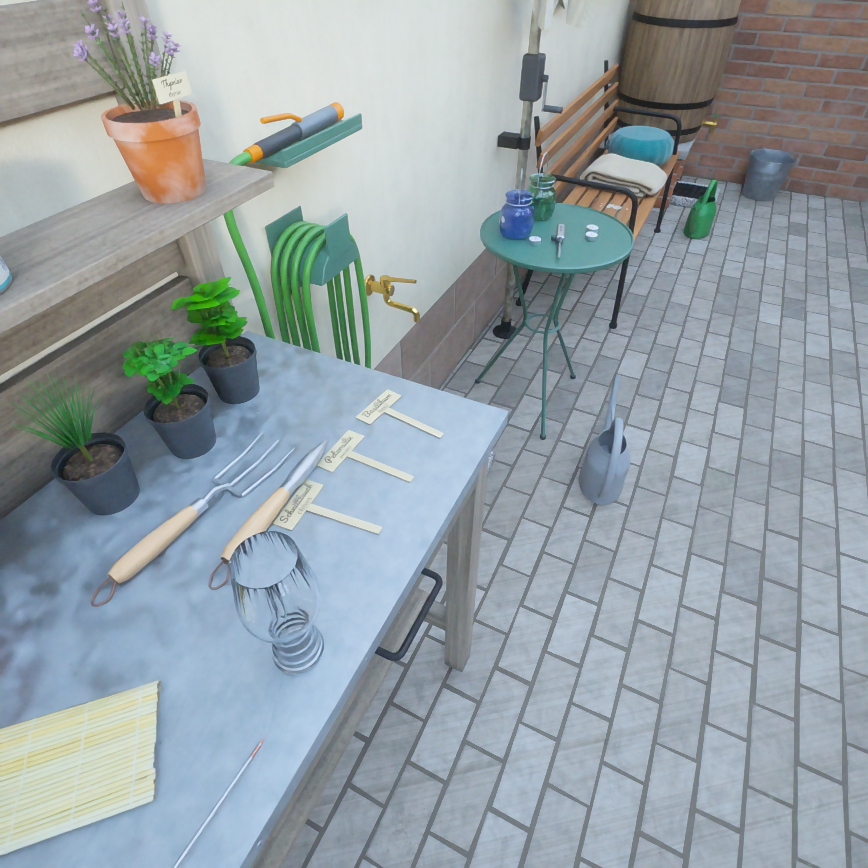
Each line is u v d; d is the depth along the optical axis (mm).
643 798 1295
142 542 695
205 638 634
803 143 3731
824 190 3841
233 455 841
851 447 2112
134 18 714
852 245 3322
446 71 1599
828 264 3157
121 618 652
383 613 655
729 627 1595
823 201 3799
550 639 1572
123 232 657
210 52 894
